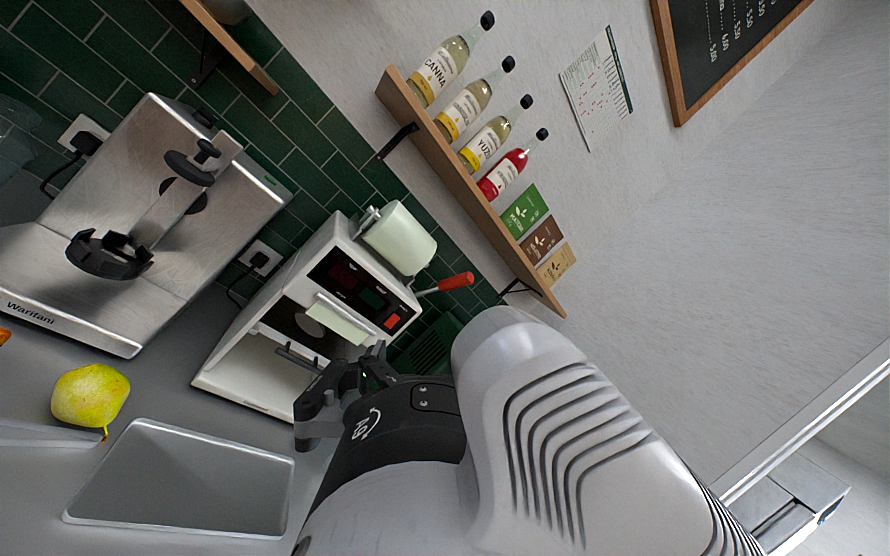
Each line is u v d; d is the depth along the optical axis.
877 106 0.815
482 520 0.051
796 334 0.635
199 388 0.510
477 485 0.054
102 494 0.327
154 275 0.540
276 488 0.482
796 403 0.574
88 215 0.474
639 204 1.142
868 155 0.756
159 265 0.536
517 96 0.814
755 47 0.980
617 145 0.992
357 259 0.491
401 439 0.077
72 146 0.566
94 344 0.416
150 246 0.498
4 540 0.262
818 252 0.699
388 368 0.164
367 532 0.053
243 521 0.412
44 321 0.386
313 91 0.660
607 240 1.154
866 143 0.776
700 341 0.742
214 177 0.487
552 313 1.106
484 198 0.694
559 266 0.993
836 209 0.729
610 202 1.089
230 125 0.638
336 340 0.686
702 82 0.978
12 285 0.370
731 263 0.808
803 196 0.795
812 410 0.556
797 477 1.130
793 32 1.035
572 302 1.078
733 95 1.066
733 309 0.739
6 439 0.298
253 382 0.570
